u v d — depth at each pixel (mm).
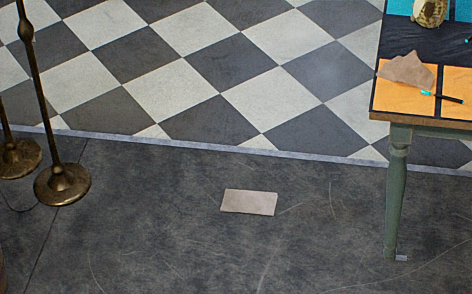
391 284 3329
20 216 3561
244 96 4011
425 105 2819
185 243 3466
